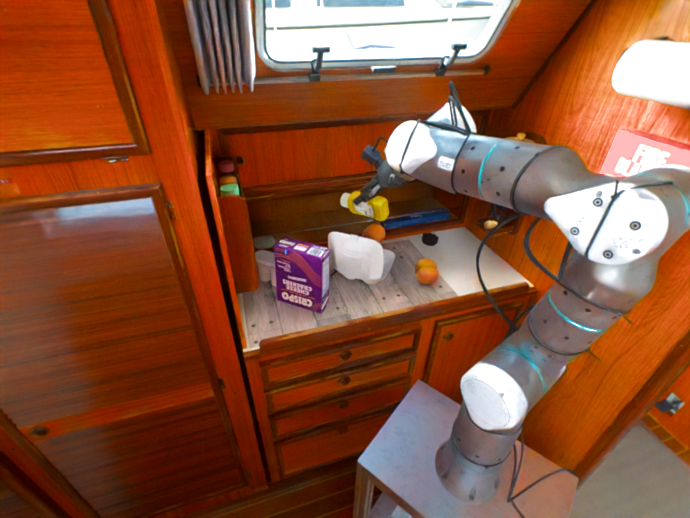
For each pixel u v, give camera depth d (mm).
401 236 1502
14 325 764
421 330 1165
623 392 1005
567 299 571
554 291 600
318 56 800
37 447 983
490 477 823
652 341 908
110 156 634
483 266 1344
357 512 1111
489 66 1015
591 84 948
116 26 555
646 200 402
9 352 801
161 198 702
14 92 553
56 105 577
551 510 853
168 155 680
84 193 658
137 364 923
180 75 775
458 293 1216
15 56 530
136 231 733
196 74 819
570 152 502
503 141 575
